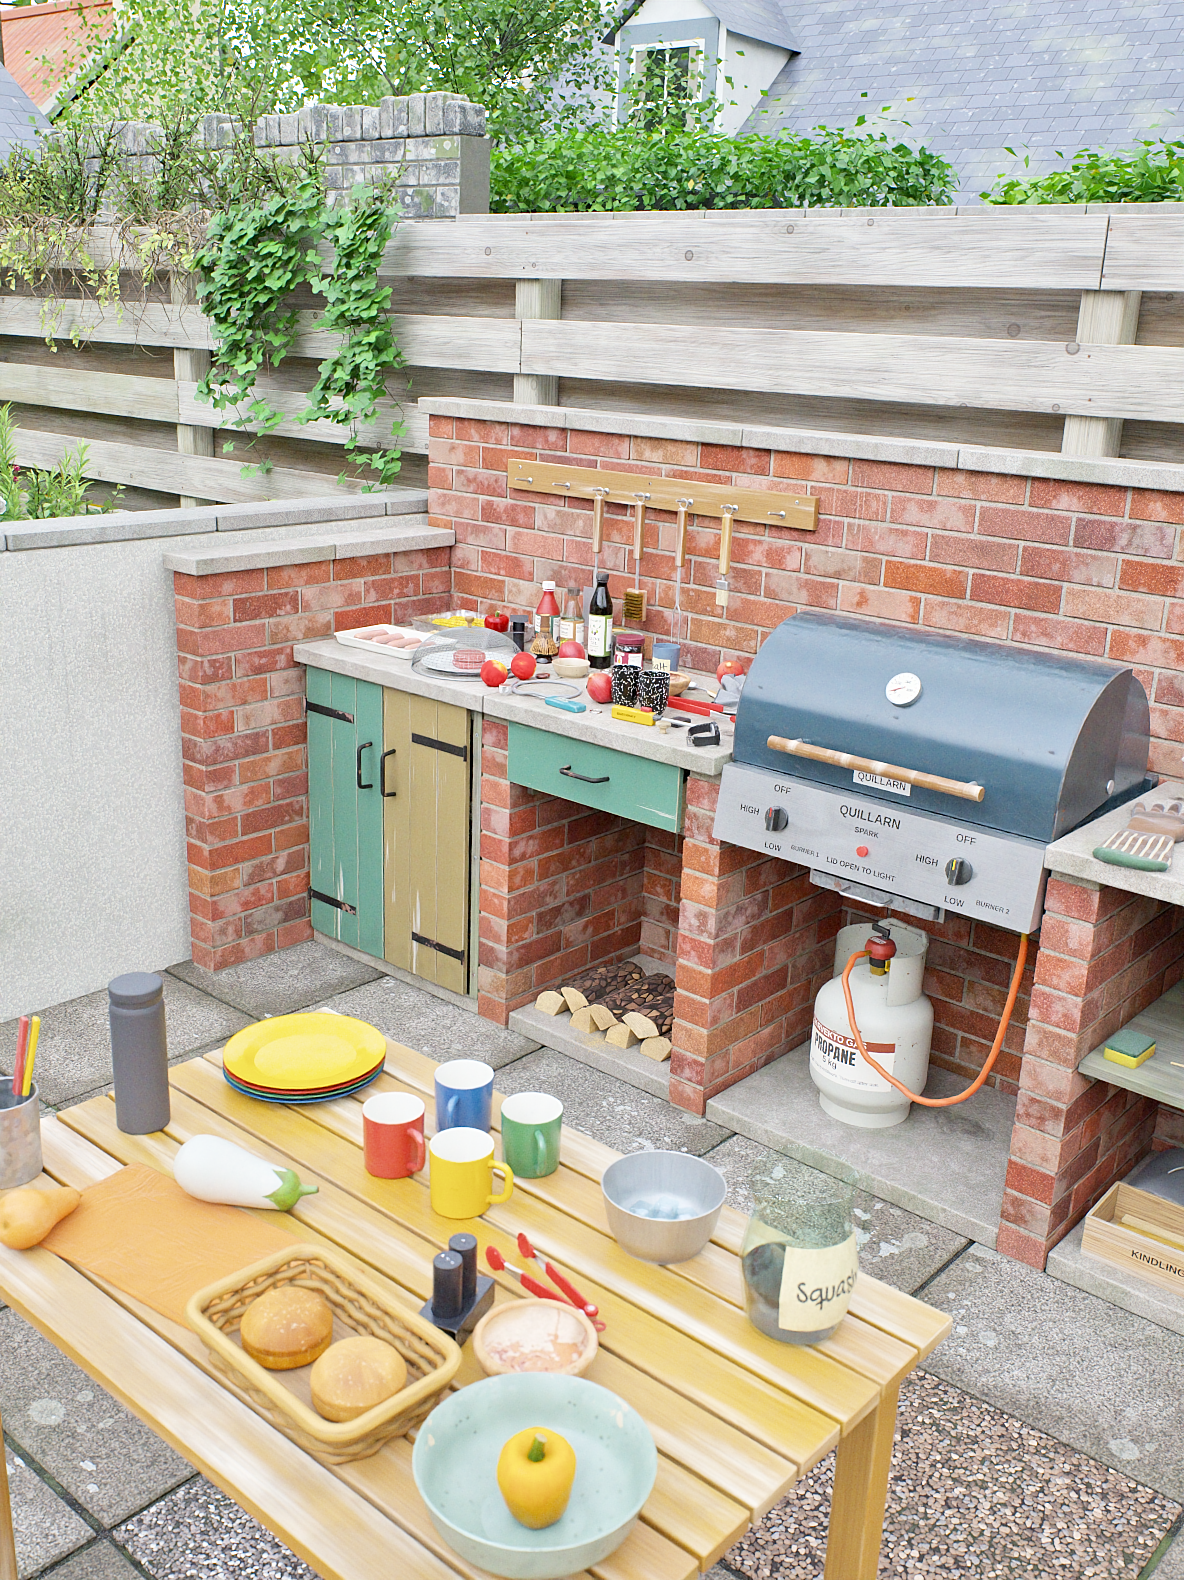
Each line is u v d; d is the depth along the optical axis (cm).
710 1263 174.3
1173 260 305.2
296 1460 142.1
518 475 418.5
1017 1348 275.6
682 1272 172.5
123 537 378.2
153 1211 179.6
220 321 493.1
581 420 399.2
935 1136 337.0
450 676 376.1
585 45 1229.1
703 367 386.9
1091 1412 260.0
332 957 429.1
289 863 426.1
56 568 366.8
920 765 292.9
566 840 391.7
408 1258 173.0
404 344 457.9
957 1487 241.8
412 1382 151.8
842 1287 158.0
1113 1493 241.8
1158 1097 274.7
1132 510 309.4
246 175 512.6
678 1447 145.6
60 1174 186.7
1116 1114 310.3
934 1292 290.7
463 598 446.7
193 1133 197.1
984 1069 303.7
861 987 334.5
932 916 298.4
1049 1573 225.7
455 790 379.7
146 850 405.9
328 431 489.7
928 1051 338.5
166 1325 160.0
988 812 285.0
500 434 422.9
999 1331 280.1
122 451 571.3
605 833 403.8
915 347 346.7
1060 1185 293.3
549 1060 375.1
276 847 421.1
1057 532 320.9
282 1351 151.1
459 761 376.4
